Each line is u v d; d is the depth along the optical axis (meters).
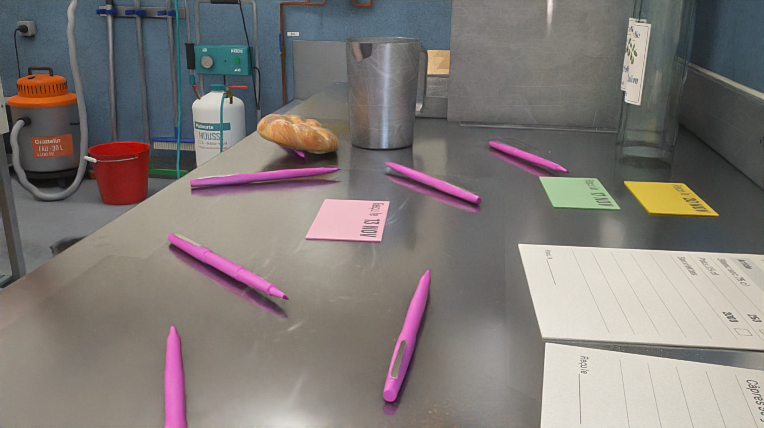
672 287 0.466
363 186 0.684
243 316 0.421
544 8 0.924
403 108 0.817
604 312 0.430
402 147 0.837
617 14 0.913
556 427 0.319
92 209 3.309
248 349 0.384
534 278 0.477
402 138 0.831
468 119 0.988
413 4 3.403
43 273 0.476
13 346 0.383
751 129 0.732
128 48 3.704
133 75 3.749
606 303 0.442
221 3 3.399
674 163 0.789
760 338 0.401
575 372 0.363
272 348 0.385
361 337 0.398
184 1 3.575
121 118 3.842
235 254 0.513
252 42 3.589
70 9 3.265
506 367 0.370
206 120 3.305
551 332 0.404
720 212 0.624
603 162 0.788
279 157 0.787
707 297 0.452
